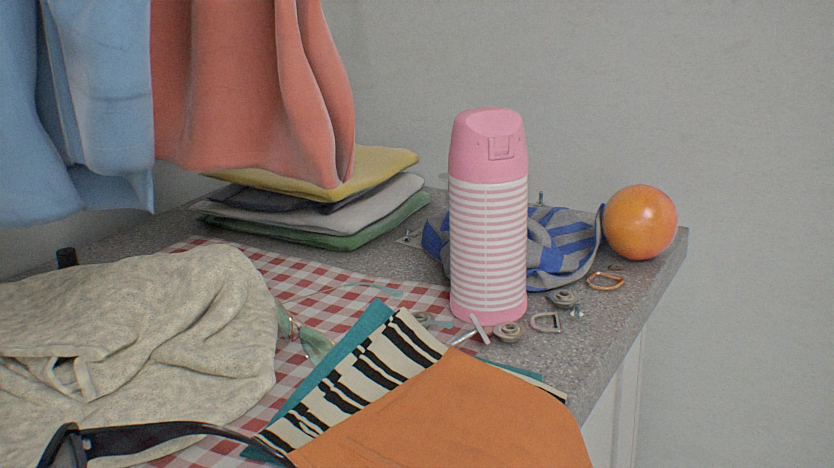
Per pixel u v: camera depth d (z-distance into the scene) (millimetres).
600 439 888
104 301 658
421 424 547
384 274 808
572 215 924
